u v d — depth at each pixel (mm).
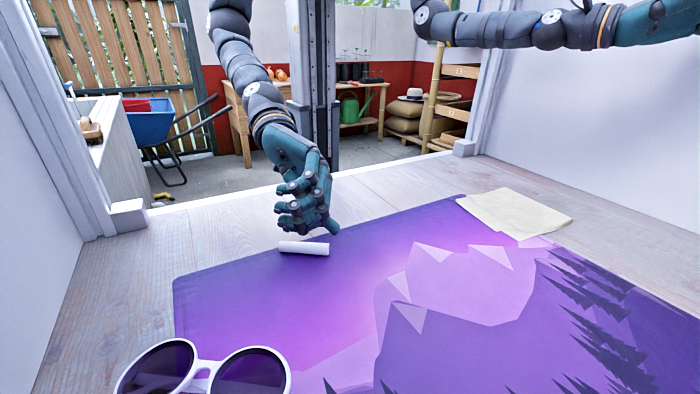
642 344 299
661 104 484
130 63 2266
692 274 397
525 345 295
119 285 357
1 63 315
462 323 316
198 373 264
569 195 592
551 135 639
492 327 313
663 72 474
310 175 311
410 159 755
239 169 2591
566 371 273
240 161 2753
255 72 457
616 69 523
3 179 284
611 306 341
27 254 291
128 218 443
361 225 476
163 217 489
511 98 698
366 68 3135
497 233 465
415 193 585
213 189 2250
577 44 474
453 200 556
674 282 382
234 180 2396
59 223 370
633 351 292
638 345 298
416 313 326
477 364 277
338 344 292
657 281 383
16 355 243
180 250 416
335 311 326
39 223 326
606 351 291
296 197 392
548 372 272
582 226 494
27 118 343
